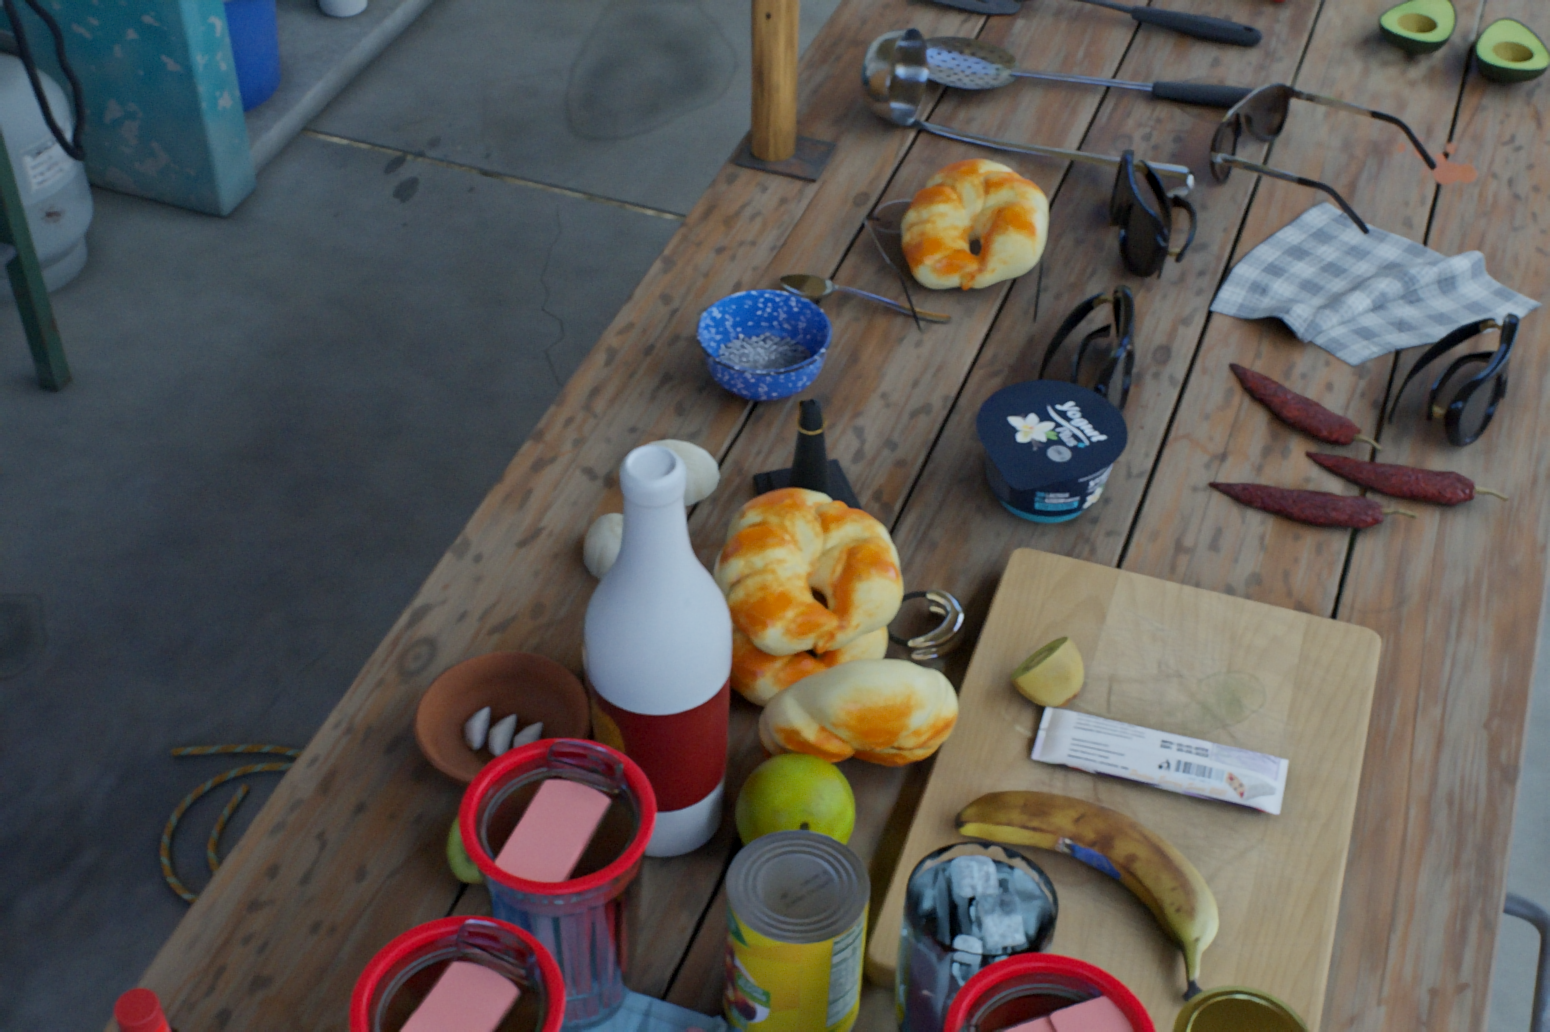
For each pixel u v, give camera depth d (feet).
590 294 10.031
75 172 9.740
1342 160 5.871
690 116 11.238
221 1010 3.732
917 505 4.767
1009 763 4.098
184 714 7.988
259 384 9.480
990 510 4.758
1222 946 3.783
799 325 5.102
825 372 5.123
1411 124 6.019
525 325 9.840
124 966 7.130
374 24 11.591
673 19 12.013
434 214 10.510
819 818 3.844
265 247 10.274
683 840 3.967
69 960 7.145
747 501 4.767
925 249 5.312
